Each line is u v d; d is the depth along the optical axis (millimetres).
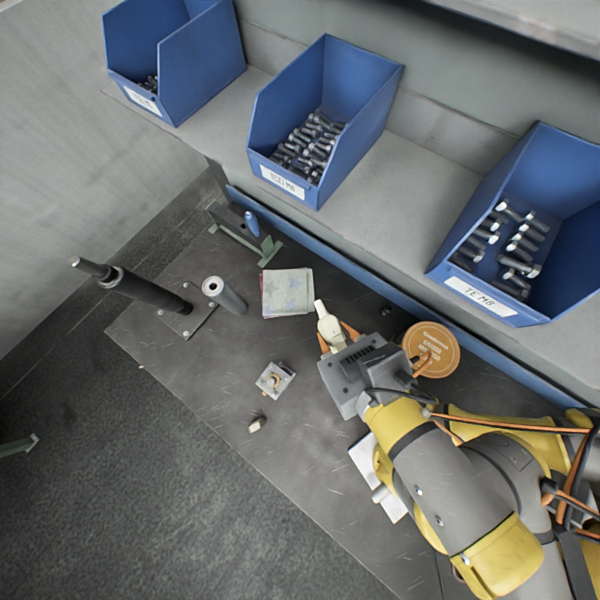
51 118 1026
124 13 277
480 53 205
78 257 342
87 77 1046
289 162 282
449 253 201
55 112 1026
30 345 1435
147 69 324
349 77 268
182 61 272
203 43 280
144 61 317
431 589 477
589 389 493
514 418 342
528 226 238
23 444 1217
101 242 1507
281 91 243
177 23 323
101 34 1008
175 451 1250
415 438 204
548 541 191
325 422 573
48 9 867
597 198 222
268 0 270
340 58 258
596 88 183
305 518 1154
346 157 243
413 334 525
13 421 1304
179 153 1599
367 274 620
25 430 1290
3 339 1360
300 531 1138
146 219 1676
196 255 720
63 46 943
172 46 257
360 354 282
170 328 651
